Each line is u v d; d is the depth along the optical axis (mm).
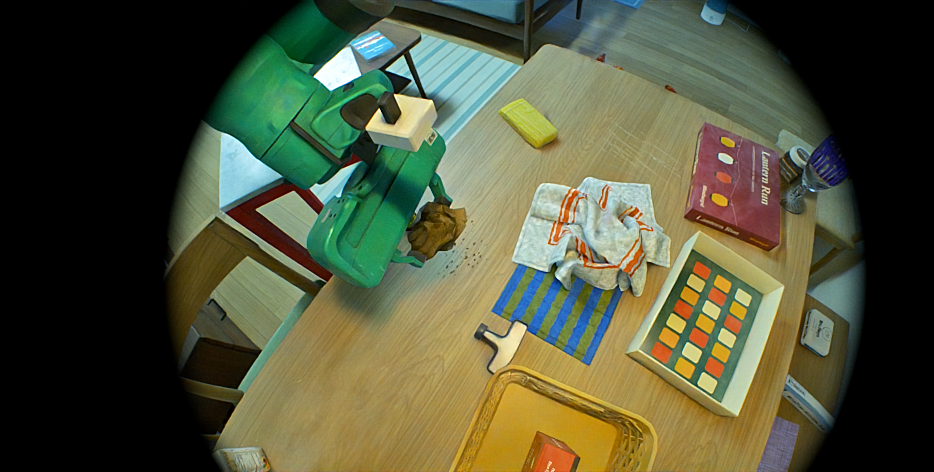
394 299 522
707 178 583
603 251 479
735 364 480
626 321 513
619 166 629
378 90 227
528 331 502
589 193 594
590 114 682
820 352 747
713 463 432
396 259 333
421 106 197
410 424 452
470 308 518
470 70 1764
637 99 706
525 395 467
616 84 724
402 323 507
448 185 607
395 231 320
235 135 207
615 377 480
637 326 510
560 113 682
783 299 529
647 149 648
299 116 213
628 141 655
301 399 460
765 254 562
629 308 521
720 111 1694
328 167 244
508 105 661
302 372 475
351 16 206
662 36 1969
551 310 515
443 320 510
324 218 277
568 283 517
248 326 1203
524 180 613
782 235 578
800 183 631
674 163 636
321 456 430
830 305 1022
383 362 484
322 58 247
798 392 699
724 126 684
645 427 371
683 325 504
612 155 639
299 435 440
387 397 465
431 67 1776
